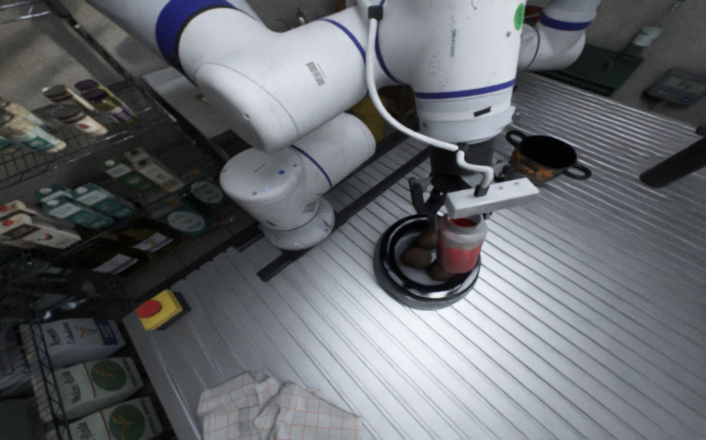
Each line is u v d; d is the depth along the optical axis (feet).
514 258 2.214
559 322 1.891
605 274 2.107
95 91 2.712
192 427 1.561
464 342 1.819
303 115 0.726
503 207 0.855
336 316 1.934
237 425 1.556
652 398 1.619
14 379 2.892
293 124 0.718
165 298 1.869
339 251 2.258
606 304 1.998
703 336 1.825
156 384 1.693
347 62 0.766
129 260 4.230
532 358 1.756
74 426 2.612
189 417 1.592
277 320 1.922
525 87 3.847
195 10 0.687
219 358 1.778
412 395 1.642
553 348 1.811
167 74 3.923
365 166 2.851
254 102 0.621
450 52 0.664
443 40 0.655
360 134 1.869
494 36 0.633
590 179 2.737
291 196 1.542
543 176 2.312
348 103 0.866
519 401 1.618
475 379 1.689
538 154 2.651
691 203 2.525
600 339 1.821
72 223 3.604
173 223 4.311
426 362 1.750
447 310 1.950
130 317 1.947
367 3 0.744
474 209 0.829
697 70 4.282
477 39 0.634
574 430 1.559
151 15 0.705
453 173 0.949
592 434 1.521
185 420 1.581
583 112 3.451
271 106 0.647
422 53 0.715
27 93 3.125
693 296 1.991
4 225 2.861
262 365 1.750
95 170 4.146
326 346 1.846
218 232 5.481
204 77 0.620
